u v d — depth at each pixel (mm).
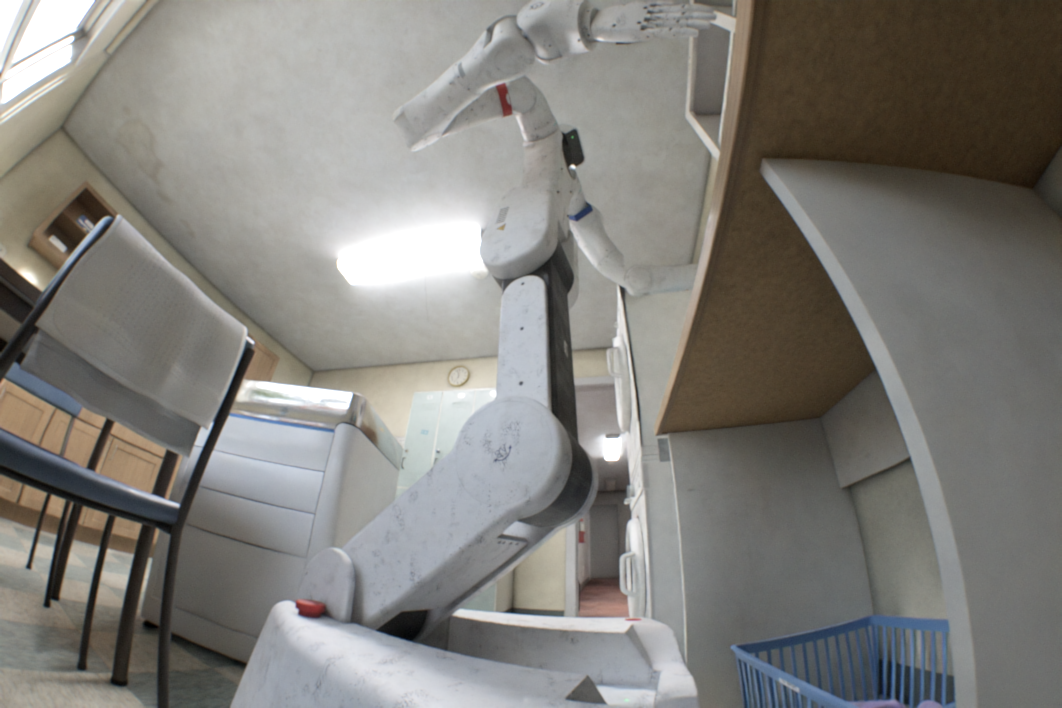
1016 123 174
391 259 2444
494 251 644
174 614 702
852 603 655
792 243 421
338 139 1700
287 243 2359
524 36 456
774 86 256
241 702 260
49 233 1197
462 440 456
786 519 833
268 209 2075
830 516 798
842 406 834
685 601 792
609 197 2046
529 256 612
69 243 1358
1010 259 185
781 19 201
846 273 223
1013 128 181
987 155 225
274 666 253
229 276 2638
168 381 403
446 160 1862
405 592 374
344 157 1804
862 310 208
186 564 799
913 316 190
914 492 561
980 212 223
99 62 864
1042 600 70
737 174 345
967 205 232
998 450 125
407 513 431
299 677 224
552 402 485
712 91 1052
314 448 1087
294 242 2356
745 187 361
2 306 269
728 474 944
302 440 1095
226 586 799
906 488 589
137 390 359
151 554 1552
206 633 703
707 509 908
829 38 201
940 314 184
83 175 1375
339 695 196
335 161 1821
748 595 757
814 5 181
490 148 1800
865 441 726
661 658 406
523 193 716
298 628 286
